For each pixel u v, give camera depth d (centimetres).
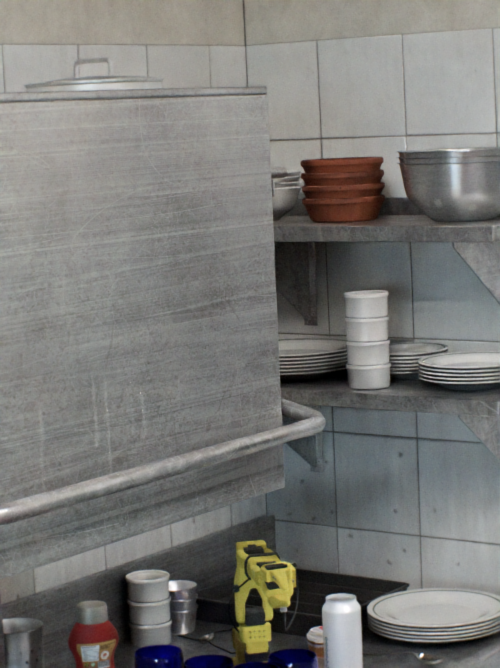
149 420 245.5
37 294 226.9
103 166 236.2
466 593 354.8
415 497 368.3
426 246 359.7
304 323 377.9
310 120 372.5
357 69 364.2
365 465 374.6
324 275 375.1
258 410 265.7
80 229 233.0
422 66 355.3
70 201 231.3
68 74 335.7
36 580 332.9
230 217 258.8
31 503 217.1
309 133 373.0
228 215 258.4
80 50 338.1
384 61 360.2
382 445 371.5
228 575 376.1
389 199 361.9
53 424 230.0
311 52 370.3
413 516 369.1
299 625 347.6
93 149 234.5
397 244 363.7
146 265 244.0
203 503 255.8
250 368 263.8
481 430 335.8
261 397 266.2
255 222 263.7
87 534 235.9
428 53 354.1
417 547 369.4
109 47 344.8
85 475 235.3
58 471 231.0
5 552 223.5
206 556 369.8
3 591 325.9
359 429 374.4
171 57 360.0
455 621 340.3
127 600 346.3
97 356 236.5
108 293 237.9
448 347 359.5
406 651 334.9
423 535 368.3
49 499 219.6
